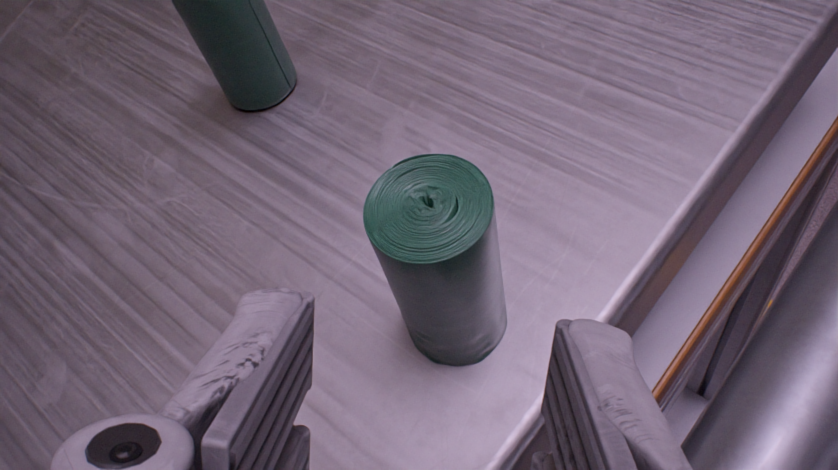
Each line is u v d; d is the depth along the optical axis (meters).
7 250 0.267
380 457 0.192
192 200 0.262
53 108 0.312
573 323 0.121
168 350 0.226
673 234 0.214
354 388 0.205
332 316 0.221
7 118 0.315
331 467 0.193
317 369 0.211
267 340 0.107
